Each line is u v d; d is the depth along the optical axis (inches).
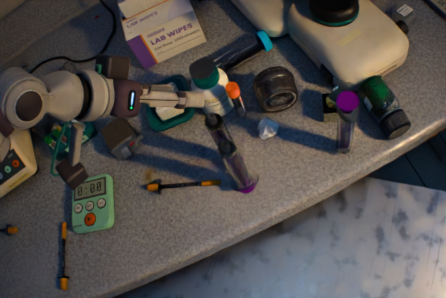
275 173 20.25
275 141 21.07
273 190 19.86
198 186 21.02
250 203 19.86
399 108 18.53
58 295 20.05
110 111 13.05
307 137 20.70
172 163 22.06
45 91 10.53
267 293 21.66
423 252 20.22
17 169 22.30
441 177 51.43
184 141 22.51
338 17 20.24
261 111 22.12
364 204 22.53
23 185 24.28
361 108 20.63
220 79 20.69
